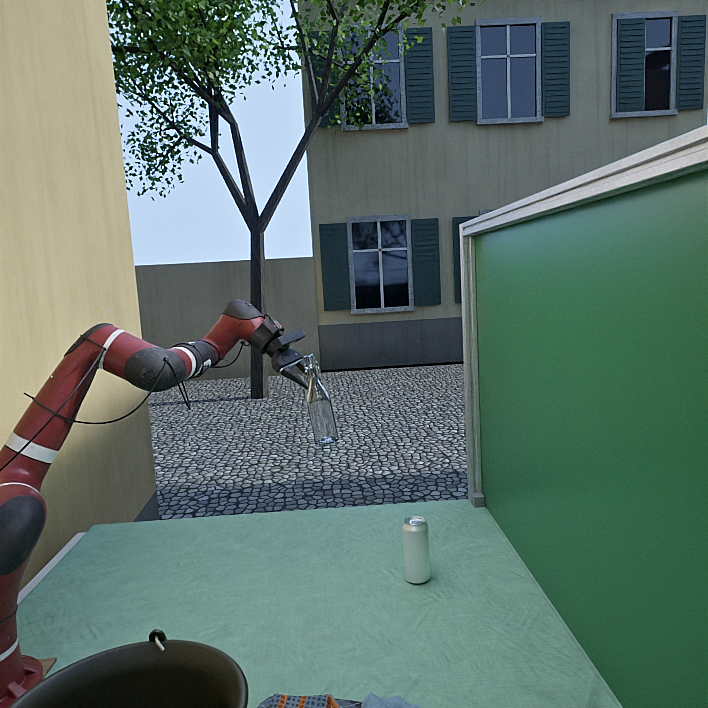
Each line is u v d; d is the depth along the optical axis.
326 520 2.000
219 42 7.417
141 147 10.279
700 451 0.816
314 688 1.193
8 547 1.170
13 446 1.371
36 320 1.964
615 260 1.021
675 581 0.899
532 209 1.290
